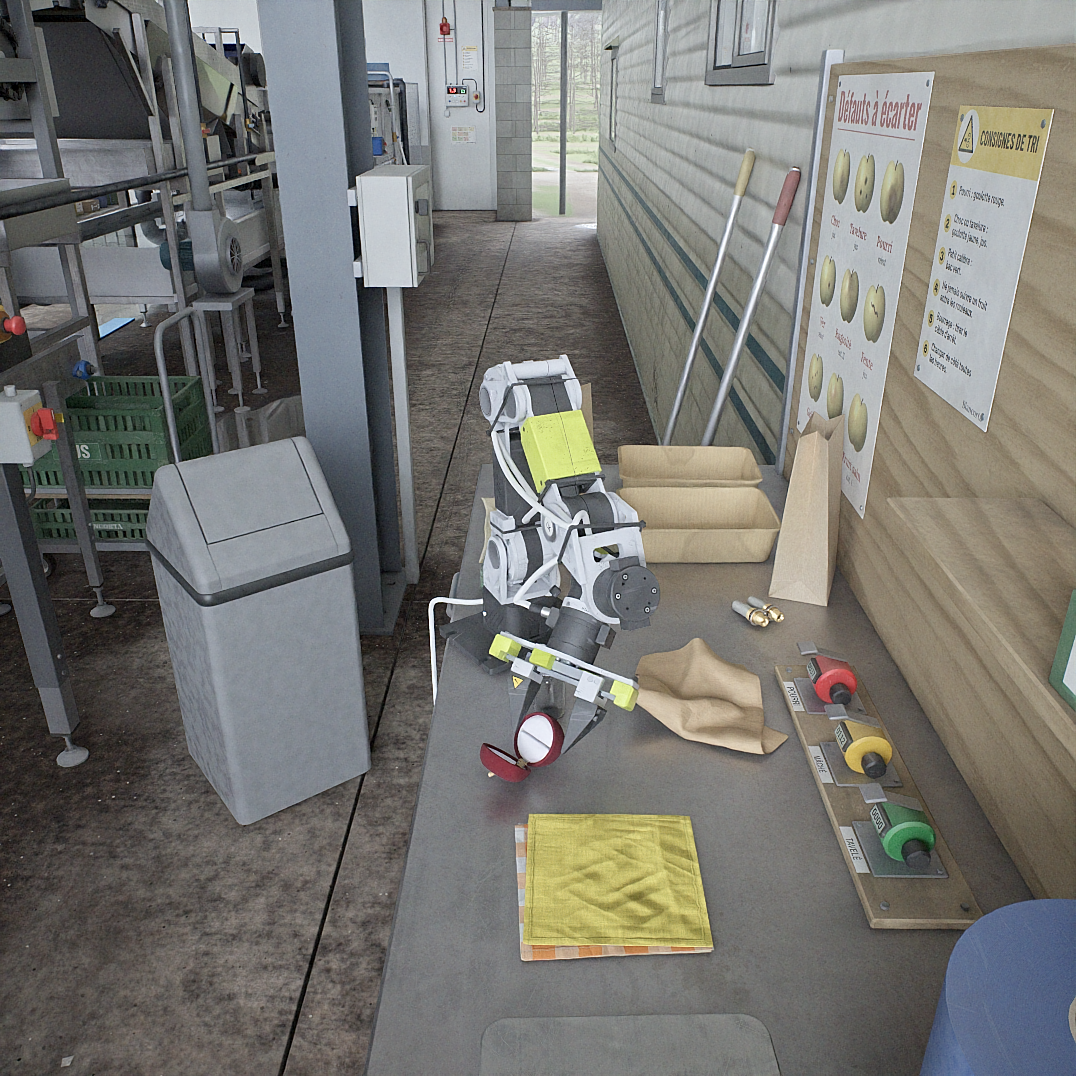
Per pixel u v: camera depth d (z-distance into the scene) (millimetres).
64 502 3477
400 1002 764
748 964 797
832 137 1487
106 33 4145
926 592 1109
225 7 12442
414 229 2495
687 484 1617
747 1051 705
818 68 1875
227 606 1980
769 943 816
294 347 6328
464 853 912
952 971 541
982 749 963
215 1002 1796
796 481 1298
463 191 13371
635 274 5981
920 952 808
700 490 1574
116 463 3130
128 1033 1738
